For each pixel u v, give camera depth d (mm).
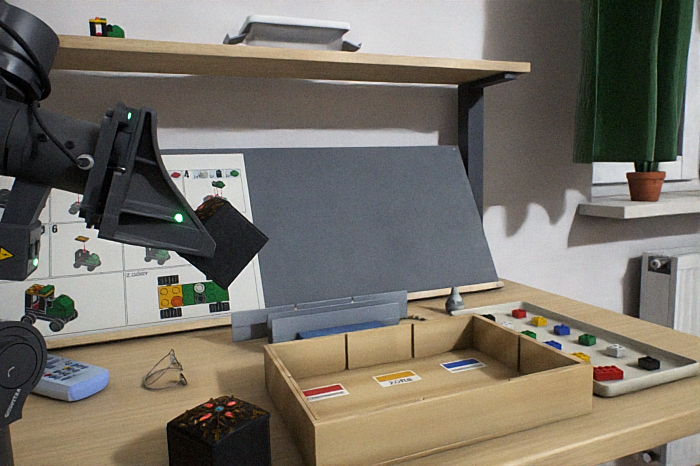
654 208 1201
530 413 462
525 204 1234
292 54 791
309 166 948
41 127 346
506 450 430
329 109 1025
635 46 973
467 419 436
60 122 367
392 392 537
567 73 1236
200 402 537
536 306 810
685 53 1092
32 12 822
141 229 378
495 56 1155
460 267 968
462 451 431
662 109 1035
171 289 785
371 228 939
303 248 881
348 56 825
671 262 1275
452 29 1107
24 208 372
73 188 379
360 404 511
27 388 361
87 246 770
